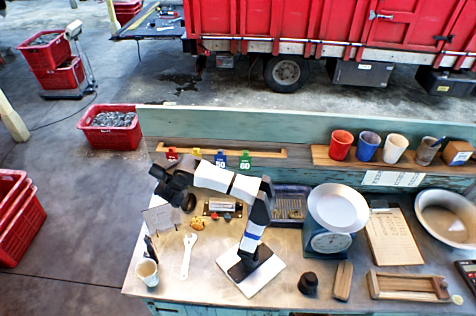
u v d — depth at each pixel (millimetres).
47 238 2090
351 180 1323
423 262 1092
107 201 2368
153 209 1128
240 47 3213
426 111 3405
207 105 3431
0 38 5487
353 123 1096
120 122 2744
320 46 3072
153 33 3258
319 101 3515
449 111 3418
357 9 2751
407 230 1207
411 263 1091
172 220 1212
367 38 2969
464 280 1033
